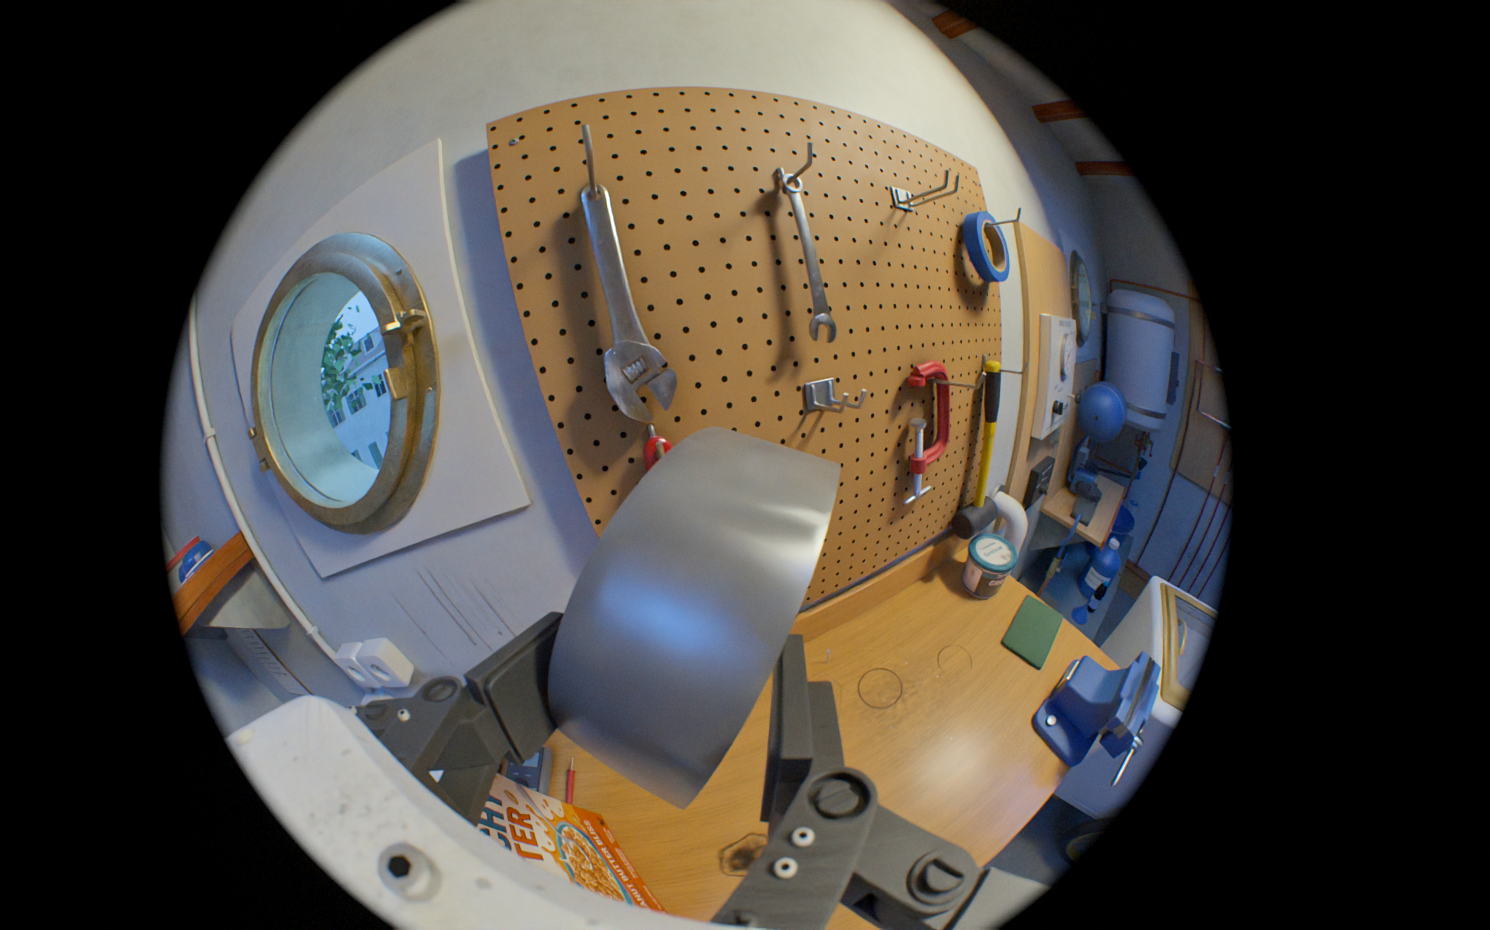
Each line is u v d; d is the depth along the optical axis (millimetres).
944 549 525
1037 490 557
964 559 536
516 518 304
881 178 219
